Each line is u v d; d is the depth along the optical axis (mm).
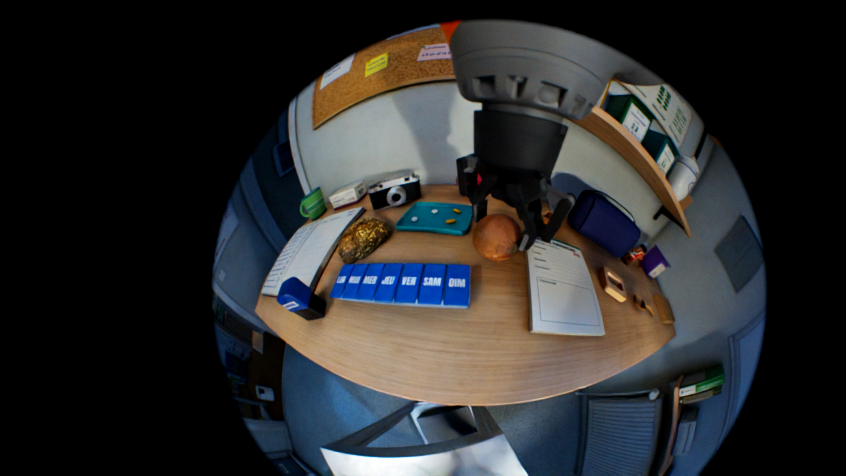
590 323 197
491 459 131
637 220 398
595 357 180
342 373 103
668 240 342
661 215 308
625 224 249
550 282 221
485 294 201
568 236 335
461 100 132
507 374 153
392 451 116
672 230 298
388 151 230
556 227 123
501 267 231
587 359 177
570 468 486
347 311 144
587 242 351
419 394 123
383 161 255
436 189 351
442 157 296
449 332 166
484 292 202
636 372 493
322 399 421
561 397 878
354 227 169
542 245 266
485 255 196
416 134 208
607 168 260
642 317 256
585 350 184
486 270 222
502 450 143
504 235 175
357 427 448
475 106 154
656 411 213
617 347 196
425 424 490
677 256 299
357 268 151
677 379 200
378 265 161
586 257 306
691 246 195
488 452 138
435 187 359
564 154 268
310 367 498
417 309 172
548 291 211
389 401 660
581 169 298
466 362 153
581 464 465
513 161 74
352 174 245
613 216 251
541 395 144
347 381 614
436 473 98
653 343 221
